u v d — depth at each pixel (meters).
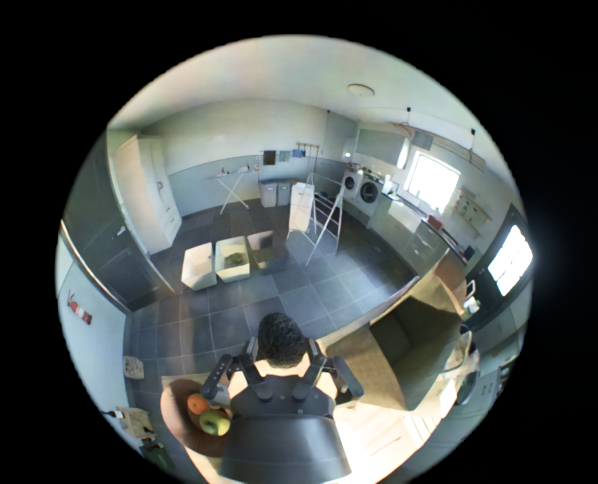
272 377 0.099
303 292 1.521
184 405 0.170
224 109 1.039
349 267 1.844
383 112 0.873
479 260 0.775
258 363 0.319
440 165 0.955
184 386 0.193
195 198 2.274
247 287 1.496
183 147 1.287
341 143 2.412
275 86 0.684
